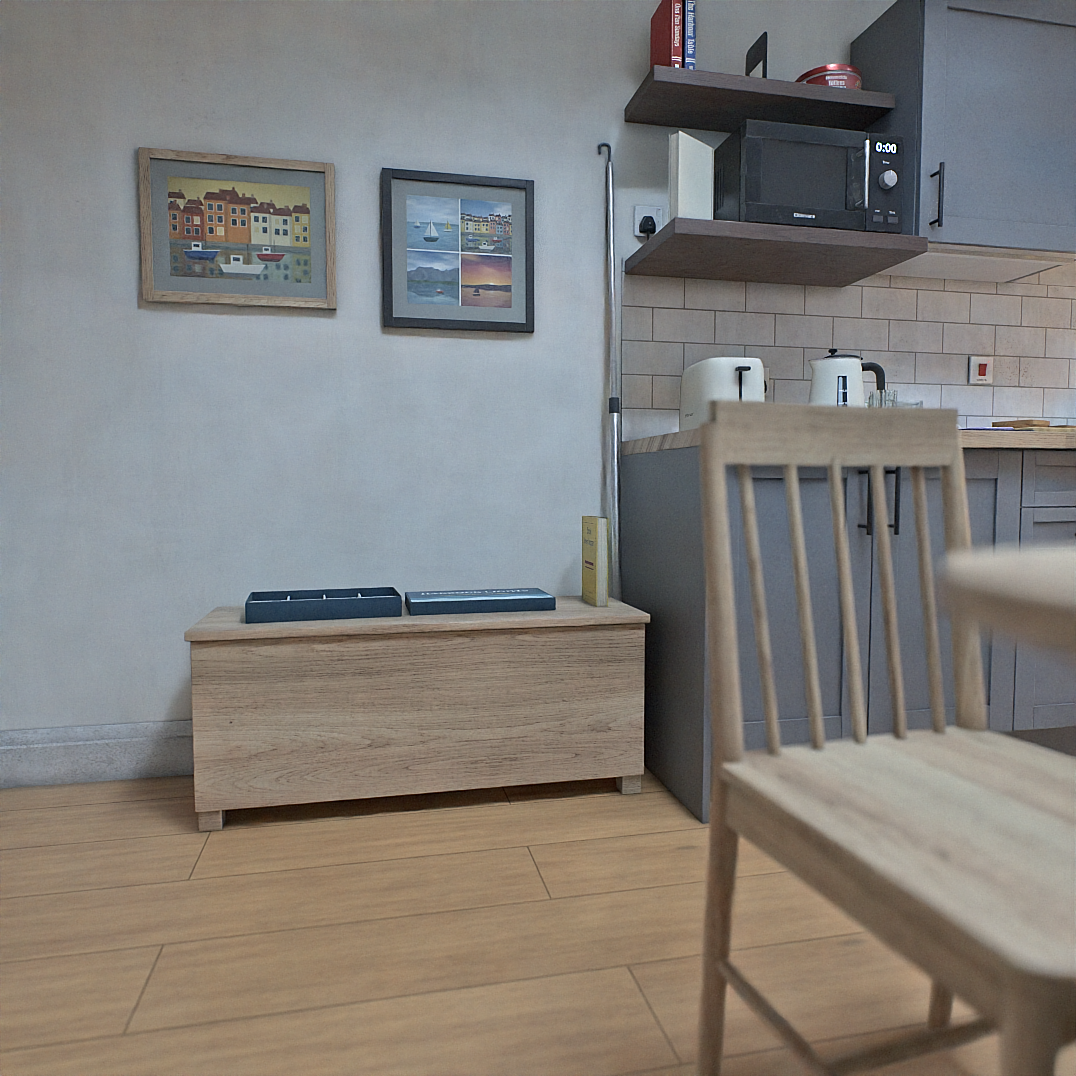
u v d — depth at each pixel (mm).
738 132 2000
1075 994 510
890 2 2415
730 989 1190
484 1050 1061
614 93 2246
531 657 1869
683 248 2024
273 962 1259
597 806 1877
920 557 1022
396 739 1811
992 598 286
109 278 1993
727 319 2350
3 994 1180
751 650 1810
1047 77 2178
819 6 2365
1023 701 1972
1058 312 2601
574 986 1198
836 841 699
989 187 2159
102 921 1379
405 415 2172
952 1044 795
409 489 2187
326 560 2149
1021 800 783
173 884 1508
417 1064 1036
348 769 1791
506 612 1947
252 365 2079
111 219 1986
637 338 2293
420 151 2140
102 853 1637
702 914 1400
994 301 2546
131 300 2007
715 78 2056
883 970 1236
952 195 2135
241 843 1683
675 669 1922
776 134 1976
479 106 2166
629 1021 1119
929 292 2492
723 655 898
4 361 1953
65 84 1946
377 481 2166
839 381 2056
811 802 779
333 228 2079
